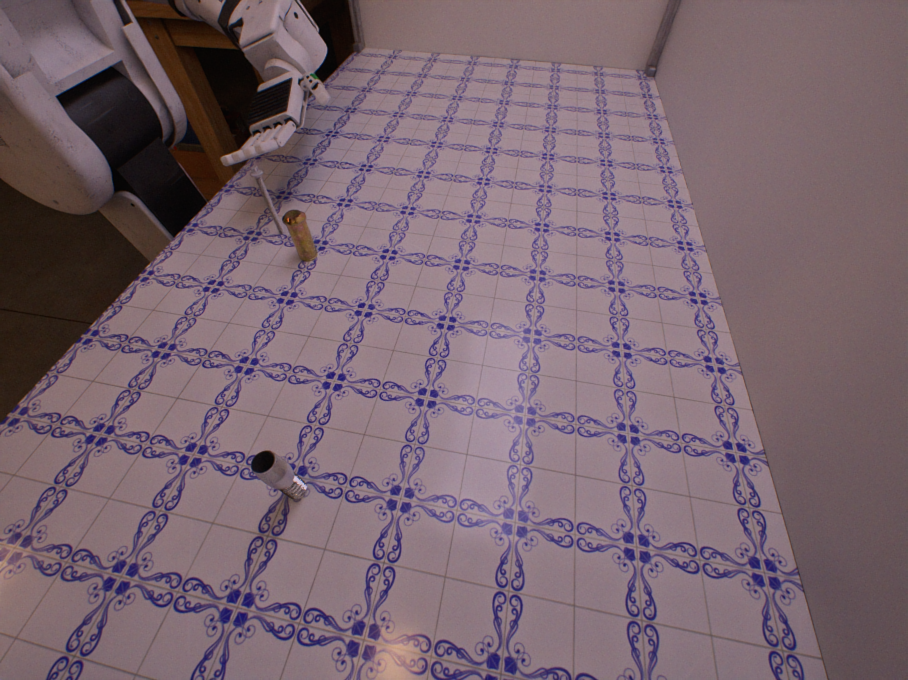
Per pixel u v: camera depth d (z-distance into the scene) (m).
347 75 0.903
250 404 0.398
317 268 0.518
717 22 0.620
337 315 0.470
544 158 0.689
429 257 0.532
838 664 0.267
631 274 0.516
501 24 0.919
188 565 0.312
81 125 0.477
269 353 0.436
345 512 0.338
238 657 0.278
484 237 0.558
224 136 1.493
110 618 0.291
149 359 0.430
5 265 1.670
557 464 0.364
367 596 0.301
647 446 0.375
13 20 0.411
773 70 0.452
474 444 0.375
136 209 0.578
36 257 1.701
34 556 0.314
